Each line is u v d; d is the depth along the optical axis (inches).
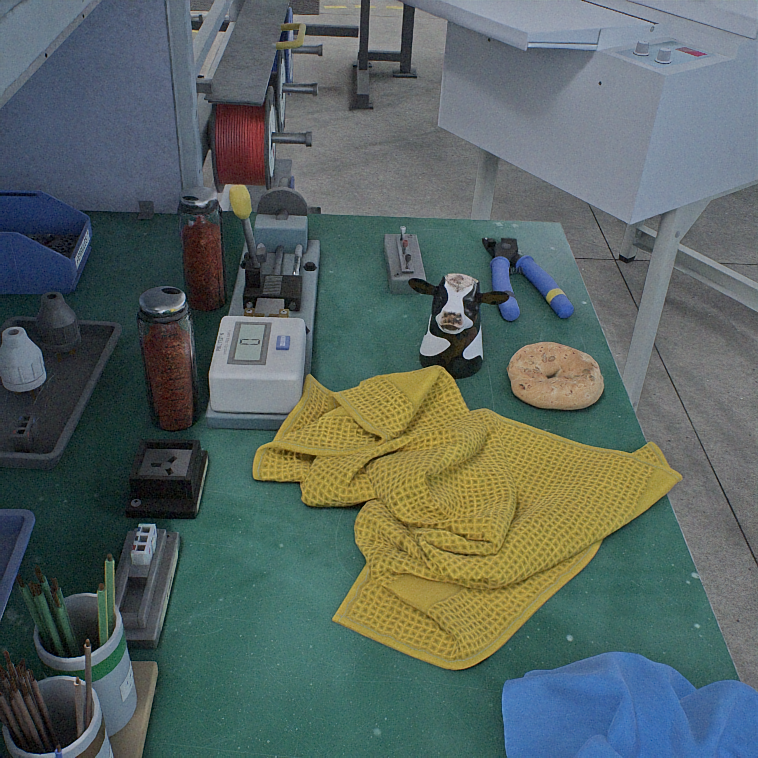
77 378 33.17
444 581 25.65
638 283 102.70
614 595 26.14
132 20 38.97
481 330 37.30
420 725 22.45
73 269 37.61
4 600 23.96
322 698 22.94
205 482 29.18
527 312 38.62
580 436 31.98
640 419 82.25
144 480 27.42
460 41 72.06
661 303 72.15
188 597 25.36
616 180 63.55
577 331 37.58
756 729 22.01
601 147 63.70
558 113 65.98
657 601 26.03
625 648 24.64
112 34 39.32
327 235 43.53
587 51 61.96
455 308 31.98
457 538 25.51
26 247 36.61
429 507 26.74
